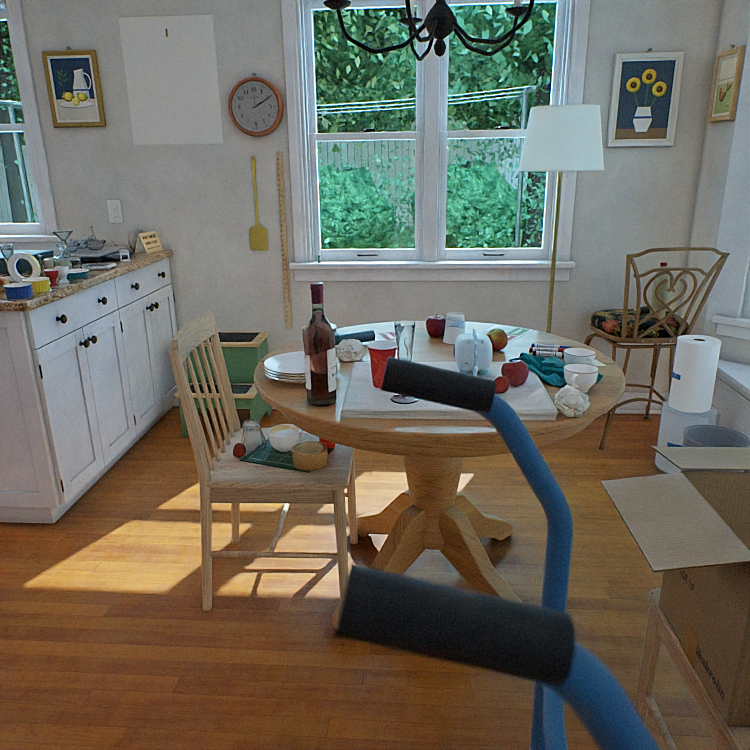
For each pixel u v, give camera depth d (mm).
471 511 2186
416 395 599
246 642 1894
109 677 1772
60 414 2447
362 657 1829
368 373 1768
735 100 2768
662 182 3168
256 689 1724
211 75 3163
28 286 2228
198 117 3230
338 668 1791
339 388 1721
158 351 3334
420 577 2176
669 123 3071
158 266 3325
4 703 1692
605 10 2953
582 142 2779
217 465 1980
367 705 1668
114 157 3322
